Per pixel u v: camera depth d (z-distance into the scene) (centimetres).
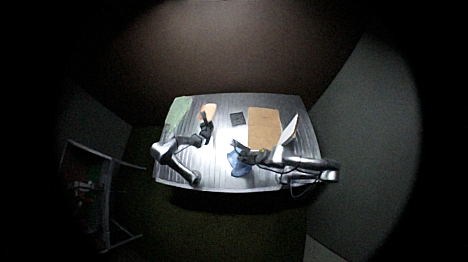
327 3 20.4
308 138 79.3
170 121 90.0
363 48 30.7
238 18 45.4
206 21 46.0
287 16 39.6
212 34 56.1
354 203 44.1
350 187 54.9
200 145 49.9
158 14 31.5
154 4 23.5
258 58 76.2
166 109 141.7
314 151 73.5
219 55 74.0
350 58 48.8
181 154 75.1
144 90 98.6
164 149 29.1
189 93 115.2
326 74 77.2
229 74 93.5
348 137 67.5
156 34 45.3
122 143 159.7
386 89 23.1
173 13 34.8
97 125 91.0
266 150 37.0
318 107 116.3
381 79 25.2
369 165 40.0
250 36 58.3
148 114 150.6
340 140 78.5
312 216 97.2
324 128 106.1
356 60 43.0
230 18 45.3
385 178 22.6
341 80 68.8
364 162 45.7
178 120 87.5
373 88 34.6
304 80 91.4
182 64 78.0
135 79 79.5
